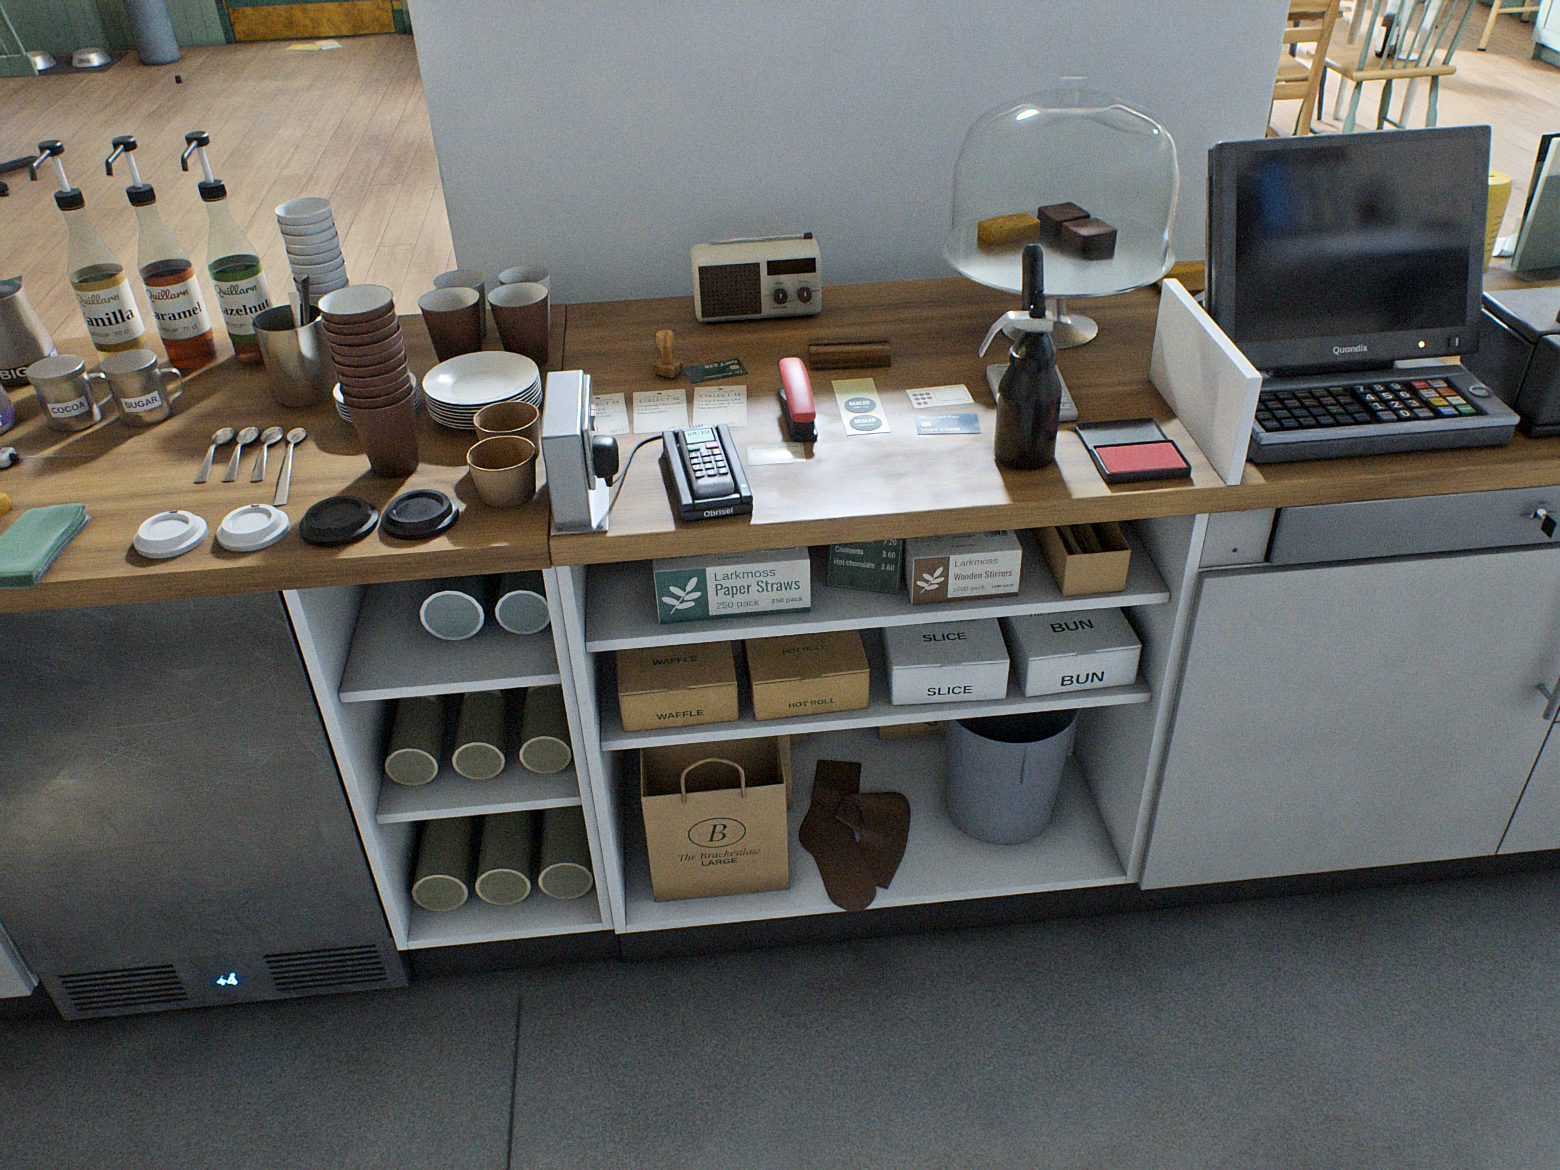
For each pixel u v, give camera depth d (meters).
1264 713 1.886
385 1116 1.965
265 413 1.854
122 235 5.024
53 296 4.560
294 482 1.697
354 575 1.567
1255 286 1.689
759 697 1.857
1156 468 1.630
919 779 2.293
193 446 1.783
